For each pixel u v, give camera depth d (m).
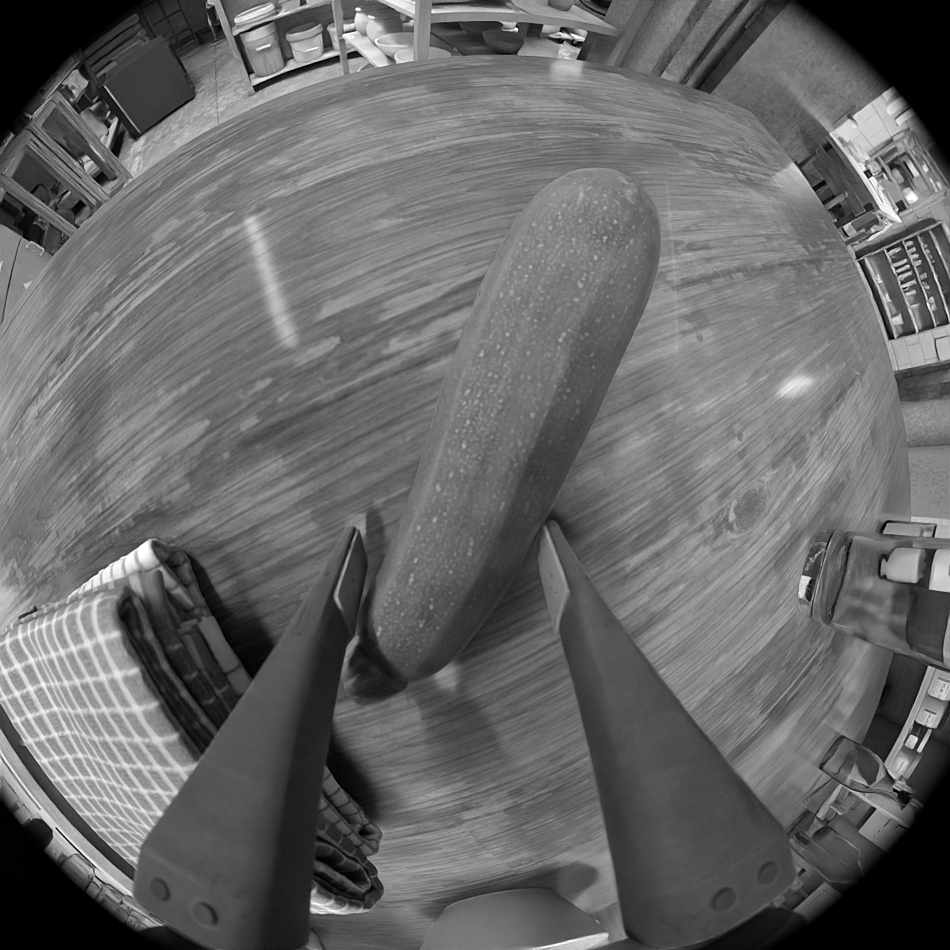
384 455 0.118
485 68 0.126
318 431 0.116
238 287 0.112
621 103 0.137
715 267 0.138
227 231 0.111
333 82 0.115
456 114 0.123
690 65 0.301
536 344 0.078
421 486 0.091
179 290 0.108
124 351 0.104
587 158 0.131
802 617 0.146
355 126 0.117
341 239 0.117
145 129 0.795
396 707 0.117
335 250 0.117
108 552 0.102
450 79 0.124
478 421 0.082
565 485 0.125
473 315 0.092
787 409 0.143
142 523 0.106
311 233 0.116
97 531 0.101
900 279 1.129
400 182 0.120
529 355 0.079
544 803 0.124
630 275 0.078
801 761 0.159
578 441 0.091
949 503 0.145
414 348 0.120
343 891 0.056
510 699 0.122
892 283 1.255
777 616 0.141
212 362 0.111
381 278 0.119
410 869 0.114
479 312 0.088
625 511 0.128
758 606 0.139
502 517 0.083
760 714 0.142
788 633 0.144
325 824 0.080
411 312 0.120
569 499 0.125
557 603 0.084
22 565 0.087
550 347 0.078
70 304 0.096
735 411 0.136
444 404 0.092
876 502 0.164
